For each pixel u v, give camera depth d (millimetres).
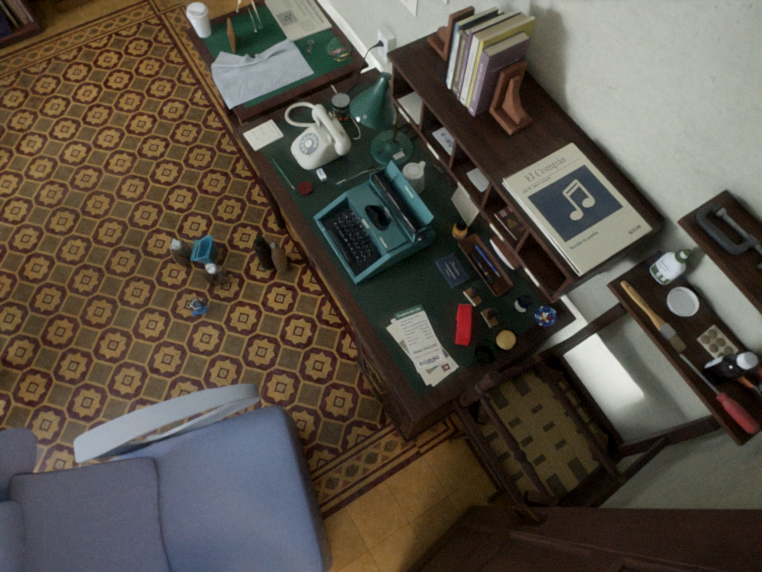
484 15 1191
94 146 2889
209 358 2420
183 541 1702
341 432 2299
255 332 2475
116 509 1575
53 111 2984
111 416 2303
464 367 1655
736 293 1121
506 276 1769
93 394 2340
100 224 2690
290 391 2367
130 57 3161
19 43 3197
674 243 1213
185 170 2835
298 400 2351
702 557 540
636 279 1230
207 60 2207
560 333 1937
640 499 1302
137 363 2402
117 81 3082
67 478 1448
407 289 1759
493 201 1360
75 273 2577
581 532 891
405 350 1673
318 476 2224
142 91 3054
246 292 2556
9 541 1142
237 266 2611
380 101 1653
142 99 3029
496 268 1792
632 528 740
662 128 1083
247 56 2197
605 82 1158
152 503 1700
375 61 2199
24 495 1312
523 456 1380
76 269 2585
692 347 1165
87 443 1642
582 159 1236
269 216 2730
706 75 938
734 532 530
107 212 2720
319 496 2192
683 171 1090
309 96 2087
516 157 1256
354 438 2290
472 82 1237
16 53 3162
